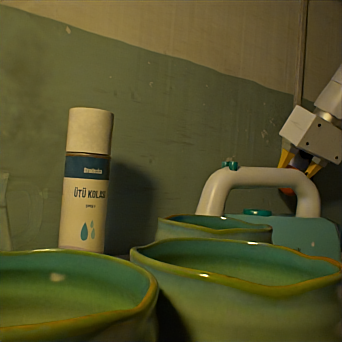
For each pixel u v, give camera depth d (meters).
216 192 0.504
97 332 0.105
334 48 0.952
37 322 0.201
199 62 0.687
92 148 0.440
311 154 0.733
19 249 0.507
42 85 0.521
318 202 0.596
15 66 0.500
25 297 0.199
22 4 0.504
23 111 0.507
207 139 0.703
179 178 0.666
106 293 0.189
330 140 0.709
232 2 0.734
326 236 0.557
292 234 0.534
